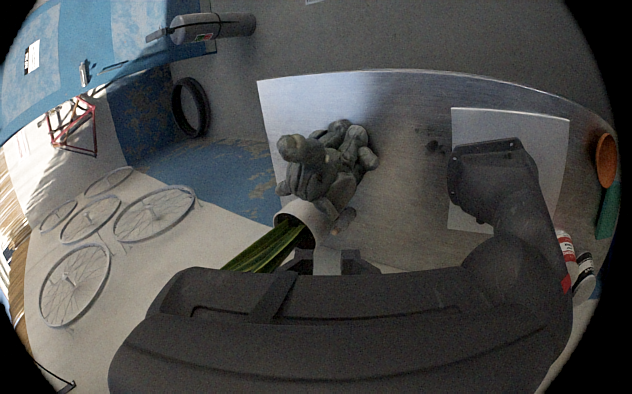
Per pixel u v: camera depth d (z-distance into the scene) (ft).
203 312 0.365
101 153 6.261
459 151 1.353
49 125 3.825
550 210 1.030
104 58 3.483
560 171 0.895
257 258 1.772
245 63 5.670
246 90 6.098
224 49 5.825
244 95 6.226
